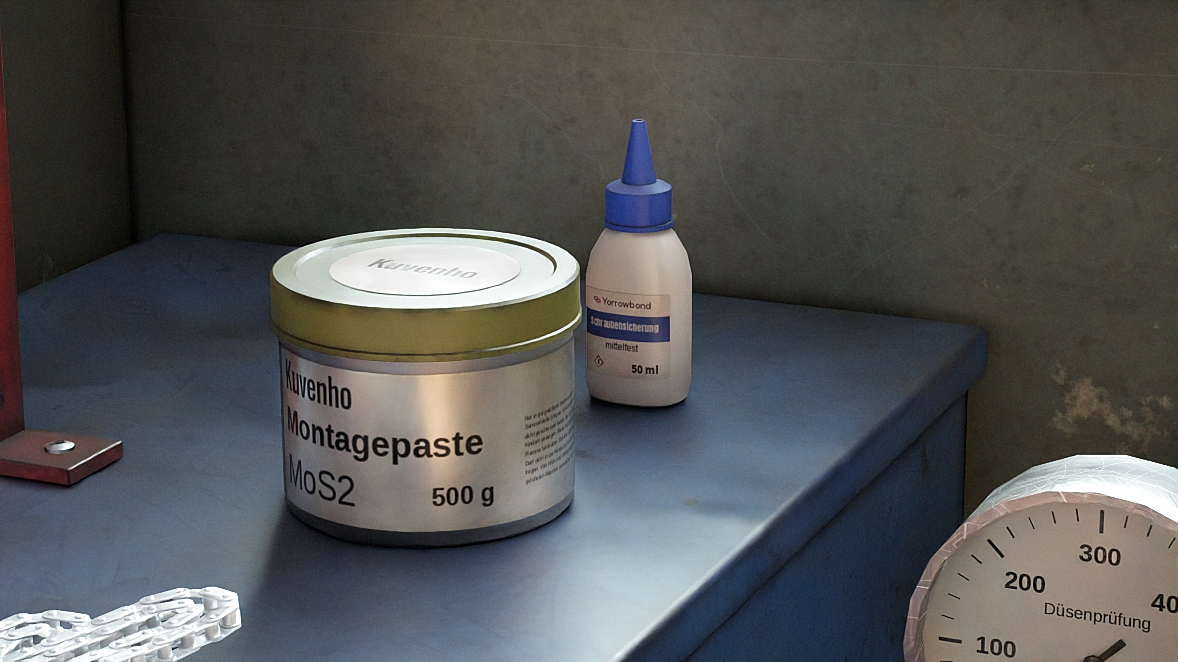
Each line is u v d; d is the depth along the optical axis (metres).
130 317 1.113
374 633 0.812
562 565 0.861
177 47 1.291
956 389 1.067
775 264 1.200
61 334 1.092
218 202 1.304
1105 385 1.156
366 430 0.866
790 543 0.914
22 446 0.949
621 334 0.994
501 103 1.233
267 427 0.986
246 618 0.823
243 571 0.858
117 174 1.301
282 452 0.909
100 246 1.295
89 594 0.841
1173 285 1.133
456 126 1.244
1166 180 1.124
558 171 1.230
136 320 1.109
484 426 0.867
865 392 1.020
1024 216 1.151
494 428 0.869
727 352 1.066
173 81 1.297
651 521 0.897
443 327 0.853
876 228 1.178
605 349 0.999
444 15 1.233
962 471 1.109
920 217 1.169
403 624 0.818
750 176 1.195
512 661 0.793
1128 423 1.156
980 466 1.187
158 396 1.019
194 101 1.295
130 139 1.314
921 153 1.162
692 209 1.209
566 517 0.900
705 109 1.195
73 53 1.258
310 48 1.264
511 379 0.868
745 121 1.189
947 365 1.054
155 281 1.162
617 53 1.204
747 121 1.189
